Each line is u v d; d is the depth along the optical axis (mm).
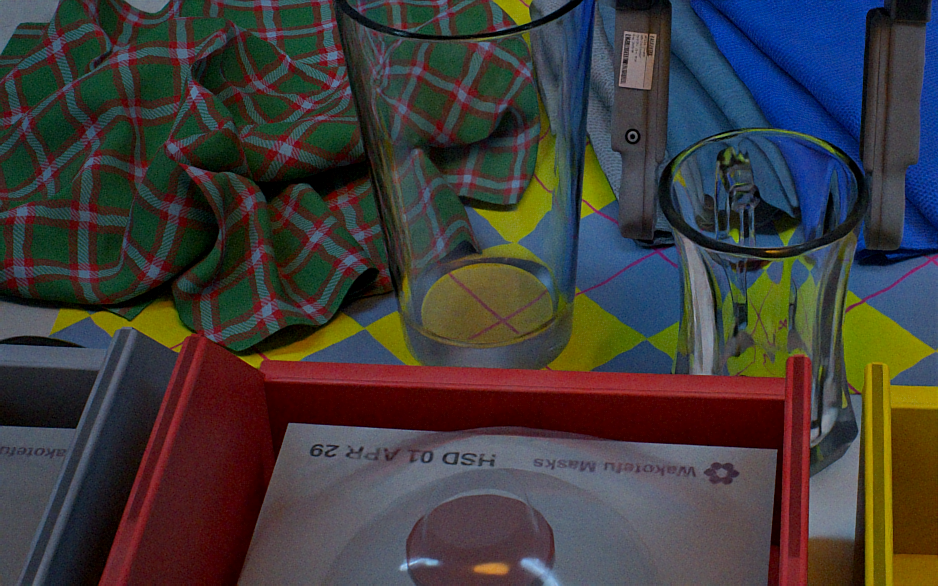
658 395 707
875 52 716
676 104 902
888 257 860
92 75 902
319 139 886
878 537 569
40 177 904
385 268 862
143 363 652
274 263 839
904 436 707
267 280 831
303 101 935
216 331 830
